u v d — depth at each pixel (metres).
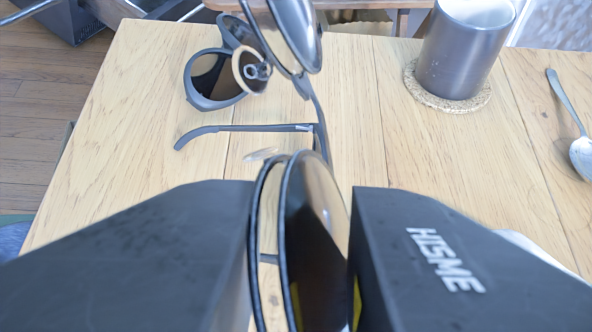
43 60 1.690
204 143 0.496
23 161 1.408
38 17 1.737
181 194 0.092
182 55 0.582
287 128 0.459
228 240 0.072
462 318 0.055
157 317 0.052
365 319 0.073
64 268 0.062
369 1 0.827
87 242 0.070
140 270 0.062
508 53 0.624
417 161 0.498
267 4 0.103
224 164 0.481
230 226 0.077
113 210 0.439
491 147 0.517
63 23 1.674
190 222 0.079
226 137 0.503
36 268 0.062
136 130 0.502
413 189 0.475
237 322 0.076
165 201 0.088
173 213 0.082
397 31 1.176
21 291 0.056
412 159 0.500
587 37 1.586
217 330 0.056
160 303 0.055
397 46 0.619
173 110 0.523
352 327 0.089
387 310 0.056
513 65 0.609
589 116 0.558
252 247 0.081
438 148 0.511
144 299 0.056
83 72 1.664
